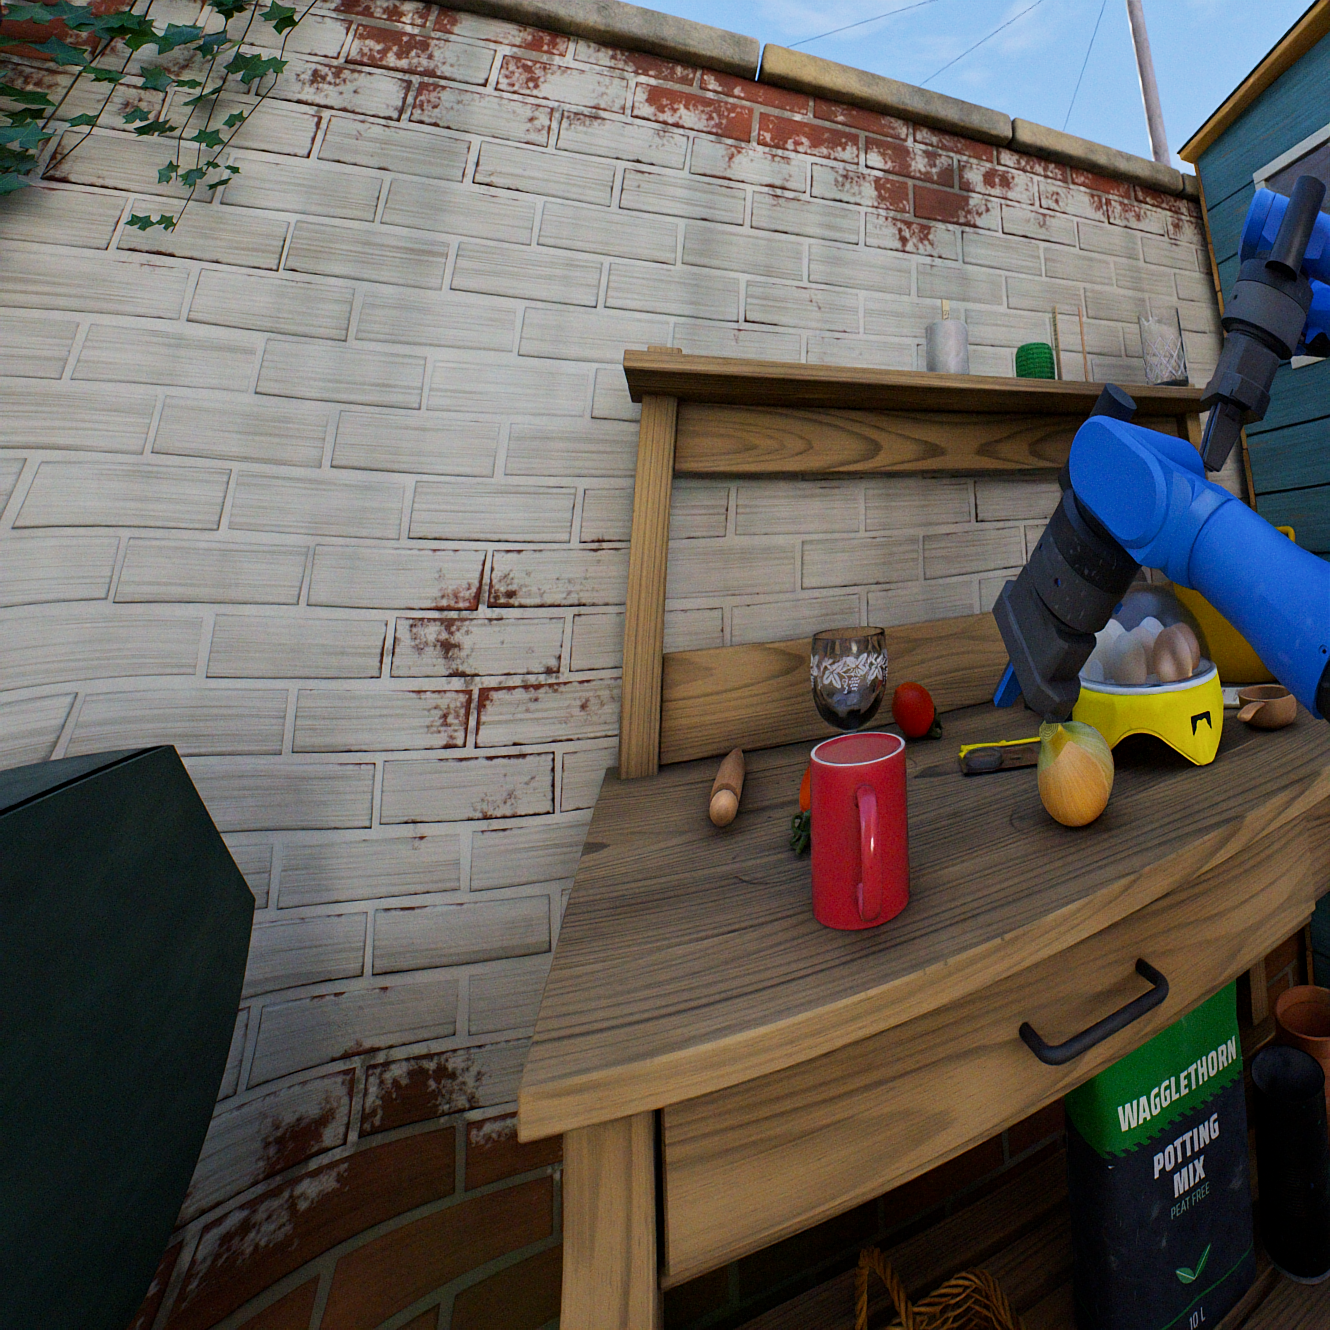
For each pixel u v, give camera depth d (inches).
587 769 28.24
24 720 17.99
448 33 34.38
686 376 29.24
